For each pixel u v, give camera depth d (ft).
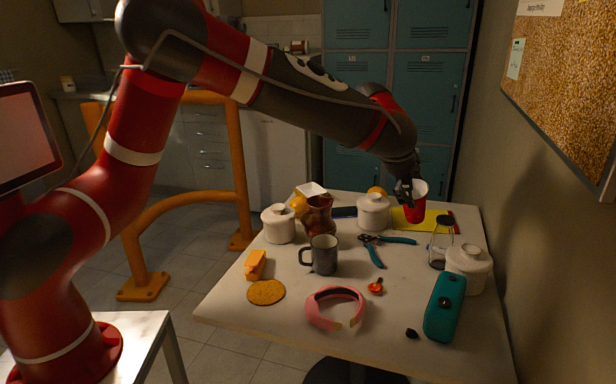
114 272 7.180
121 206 2.190
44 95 9.577
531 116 2.410
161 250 7.850
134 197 2.301
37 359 2.105
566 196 1.868
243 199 7.437
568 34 1.914
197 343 5.505
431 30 6.611
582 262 1.612
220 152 8.697
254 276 3.092
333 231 3.469
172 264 7.372
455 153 8.251
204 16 1.428
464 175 6.152
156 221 9.044
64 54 9.972
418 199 2.857
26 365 2.123
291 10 8.648
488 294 2.893
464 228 3.822
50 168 2.118
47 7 9.397
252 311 2.791
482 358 2.347
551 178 2.108
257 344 5.458
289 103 1.610
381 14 6.766
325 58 7.445
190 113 8.590
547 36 2.269
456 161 7.805
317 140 8.442
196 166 9.239
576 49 1.783
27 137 1.966
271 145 8.117
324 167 8.555
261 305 2.832
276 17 8.811
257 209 9.051
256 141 8.196
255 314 2.761
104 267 7.341
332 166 8.476
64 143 10.263
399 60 7.014
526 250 2.408
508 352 2.384
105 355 2.432
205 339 5.572
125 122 2.060
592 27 1.630
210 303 2.884
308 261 3.362
